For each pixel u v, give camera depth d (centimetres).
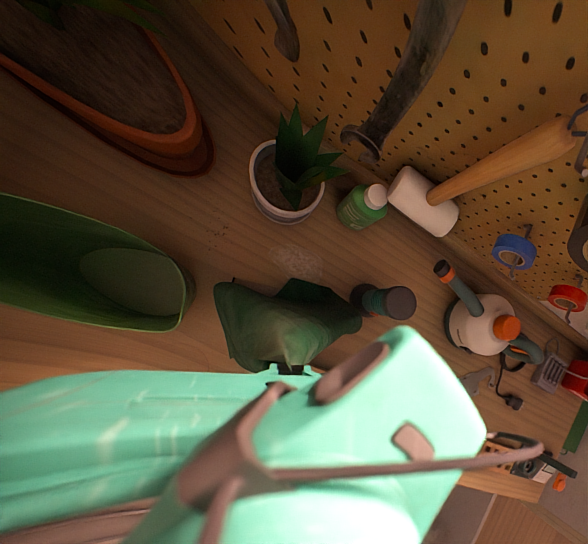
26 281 39.2
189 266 49.0
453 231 59.7
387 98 27.6
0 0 37.7
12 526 11.9
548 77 25.2
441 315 73.3
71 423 13.4
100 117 37.2
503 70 26.1
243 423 8.1
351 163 53.2
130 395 15.6
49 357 45.9
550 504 181.4
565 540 279.5
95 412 14.1
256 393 18.3
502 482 94.5
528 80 26.0
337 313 48.0
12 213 37.3
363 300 58.0
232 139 48.8
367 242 62.2
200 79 47.3
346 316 48.2
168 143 38.7
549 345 92.7
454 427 13.1
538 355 68.4
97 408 14.4
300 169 44.4
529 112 28.4
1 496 12.4
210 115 47.7
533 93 26.7
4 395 15.0
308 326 35.3
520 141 27.2
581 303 52.0
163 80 40.1
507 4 23.4
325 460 9.9
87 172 44.6
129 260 46.0
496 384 85.8
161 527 7.9
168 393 16.3
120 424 13.5
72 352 46.3
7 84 43.4
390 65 30.4
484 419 86.2
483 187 43.0
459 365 78.6
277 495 8.1
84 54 38.7
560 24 23.0
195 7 40.4
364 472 8.6
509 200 43.3
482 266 71.2
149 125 39.8
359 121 39.6
